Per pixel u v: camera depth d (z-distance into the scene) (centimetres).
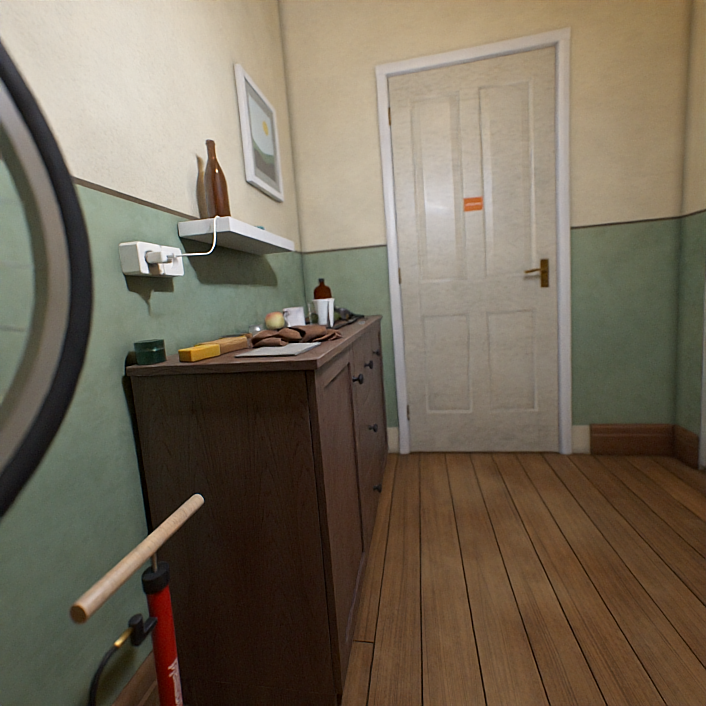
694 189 158.7
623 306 175.7
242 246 119.8
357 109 185.1
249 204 138.8
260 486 73.7
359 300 197.6
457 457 193.5
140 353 74.6
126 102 81.1
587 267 176.2
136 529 77.3
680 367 172.5
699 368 161.1
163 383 74.5
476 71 173.6
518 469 176.0
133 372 74.3
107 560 70.3
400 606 104.4
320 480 71.4
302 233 198.3
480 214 181.6
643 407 180.0
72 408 64.7
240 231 98.4
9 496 31.0
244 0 145.1
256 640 78.7
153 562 56.6
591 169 170.6
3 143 33.5
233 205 126.3
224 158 121.9
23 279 58.0
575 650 89.2
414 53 177.2
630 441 181.0
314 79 186.8
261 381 70.7
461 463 186.6
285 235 175.9
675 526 129.8
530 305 183.0
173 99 97.2
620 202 170.3
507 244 181.5
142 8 88.3
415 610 102.7
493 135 176.2
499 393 191.6
